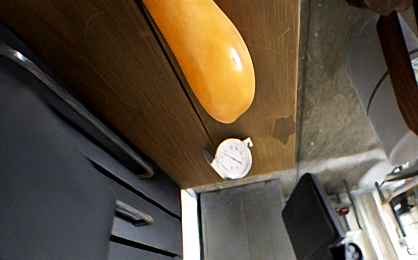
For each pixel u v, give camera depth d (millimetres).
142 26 117
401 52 303
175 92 156
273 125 208
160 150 208
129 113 165
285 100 183
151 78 144
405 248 1357
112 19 112
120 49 125
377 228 1561
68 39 116
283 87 171
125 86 145
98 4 106
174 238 226
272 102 182
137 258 162
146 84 147
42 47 117
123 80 141
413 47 444
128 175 172
